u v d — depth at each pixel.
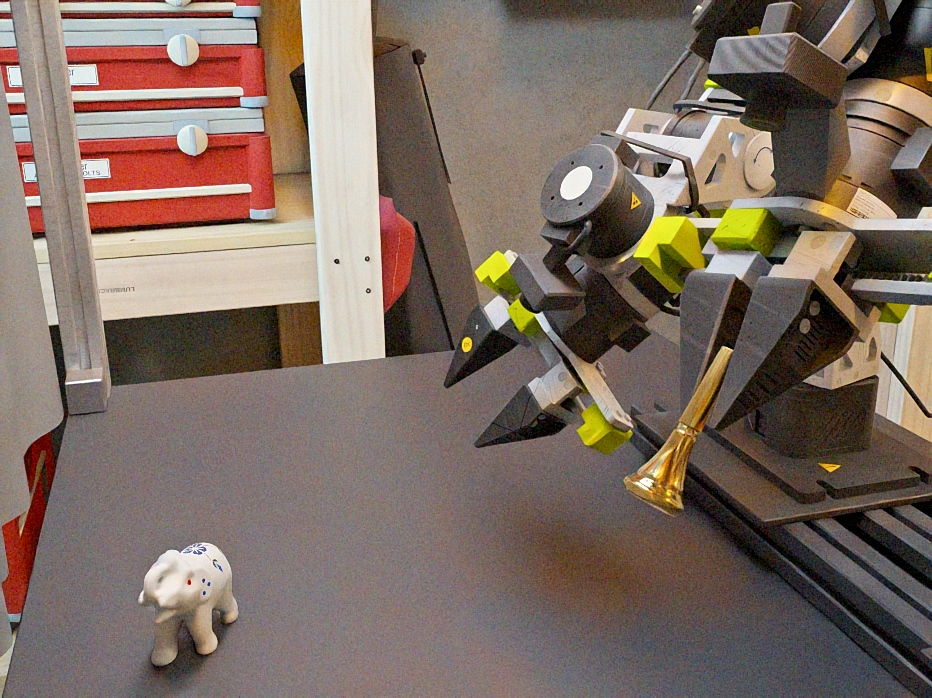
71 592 0.711
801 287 0.364
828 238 0.380
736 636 0.649
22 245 0.934
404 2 1.993
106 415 1.030
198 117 1.412
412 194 1.778
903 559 0.689
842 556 0.665
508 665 0.623
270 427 0.992
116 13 1.349
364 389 1.091
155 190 1.426
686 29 2.187
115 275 1.382
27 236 0.944
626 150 0.605
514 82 2.107
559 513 0.812
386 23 1.994
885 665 0.614
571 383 0.649
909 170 0.380
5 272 0.904
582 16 2.109
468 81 2.078
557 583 0.712
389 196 1.761
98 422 1.012
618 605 0.685
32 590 0.715
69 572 0.737
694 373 0.394
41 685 0.613
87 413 1.036
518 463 0.904
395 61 1.710
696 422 0.382
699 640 0.646
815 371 0.375
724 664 0.622
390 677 0.613
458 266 1.869
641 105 2.208
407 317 1.847
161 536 0.786
